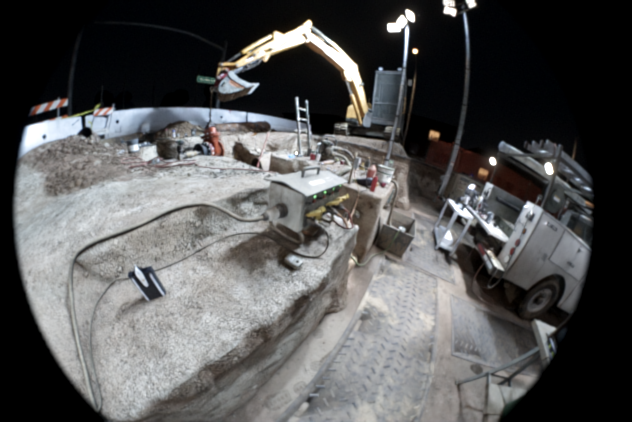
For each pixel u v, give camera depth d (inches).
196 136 136.30
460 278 63.74
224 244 26.03
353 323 45.23
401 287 60.26
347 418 17.95
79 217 12.47
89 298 7.99
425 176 215.80
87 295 7.93
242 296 17.93
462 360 25.02
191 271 19.31
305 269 23.96
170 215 20.56
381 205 62.13
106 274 11.30
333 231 34.78
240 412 17.51
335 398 23.38
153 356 7.82
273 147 174.96
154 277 13.18
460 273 67.48
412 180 222.46
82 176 26.05
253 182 36.65
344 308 50.70
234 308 16.17
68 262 6.52
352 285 61.08
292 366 31.47
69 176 21.65
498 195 67.83
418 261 77.08
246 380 20.87
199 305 15.19
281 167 91.31
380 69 143.74
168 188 28.24
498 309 38.67
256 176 42.26
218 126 175.32
